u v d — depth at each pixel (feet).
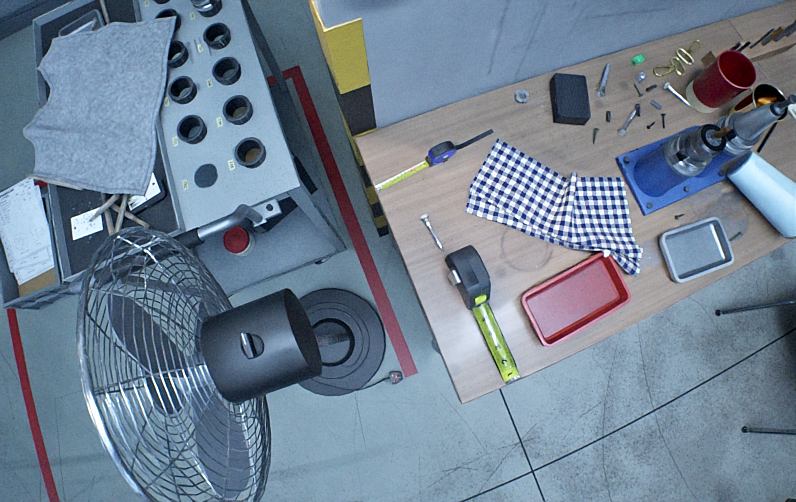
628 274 2.308
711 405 4.834
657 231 2.354
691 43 2.603
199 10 2.881
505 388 4.986
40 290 4.701
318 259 4.845
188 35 2.947
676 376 4.932
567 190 2.323
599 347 5.048
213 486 1.531
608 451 4.776
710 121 2.496
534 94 2.550
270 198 2.689
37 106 6.001
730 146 2.017
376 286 5.279
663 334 5.050
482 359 2.239
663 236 2.275
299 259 4.913
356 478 4.806
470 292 2.073
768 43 2.489
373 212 4.227
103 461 4.873
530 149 2.474
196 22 2.971
